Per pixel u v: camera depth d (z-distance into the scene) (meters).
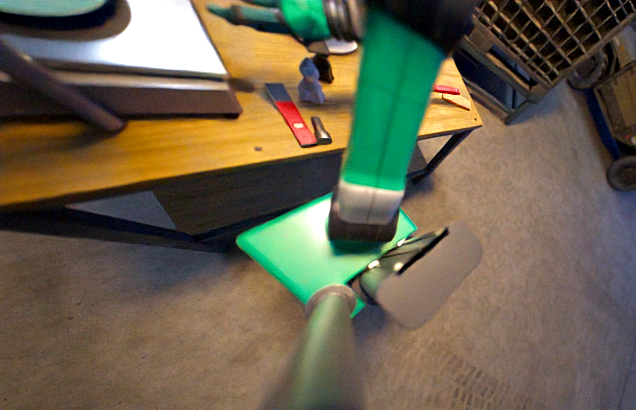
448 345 1.375
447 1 0.175
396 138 0.263
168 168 0.348
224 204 0.713
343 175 0.287
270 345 0.899
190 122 0.373
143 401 0.700
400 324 0.278
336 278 0.452
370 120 0.236
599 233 3.122
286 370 0.133
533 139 2.523
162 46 0.307
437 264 0.327
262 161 0.423
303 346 0.164
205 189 0.694
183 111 0.359
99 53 0.273
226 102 0.375
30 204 0.281
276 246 0.405
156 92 0.316
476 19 1.327
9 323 0.602
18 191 0.272
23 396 0.594
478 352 1.499
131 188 0.334
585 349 2.308
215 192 0.706
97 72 0.280
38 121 0.289
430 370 1.276
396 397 1.141
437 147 1.639
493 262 1.753
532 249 2.097
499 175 2.017
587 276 2.653
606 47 3.194
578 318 2.346
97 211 0.718
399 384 1.161
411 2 0.168
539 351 1.872
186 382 0.757
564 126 3.125
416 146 1.211
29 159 0.280
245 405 0.827
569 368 2.077
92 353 0.665
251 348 0.865
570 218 2.685
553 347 1.996
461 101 0.782
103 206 0.727
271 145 0.435
